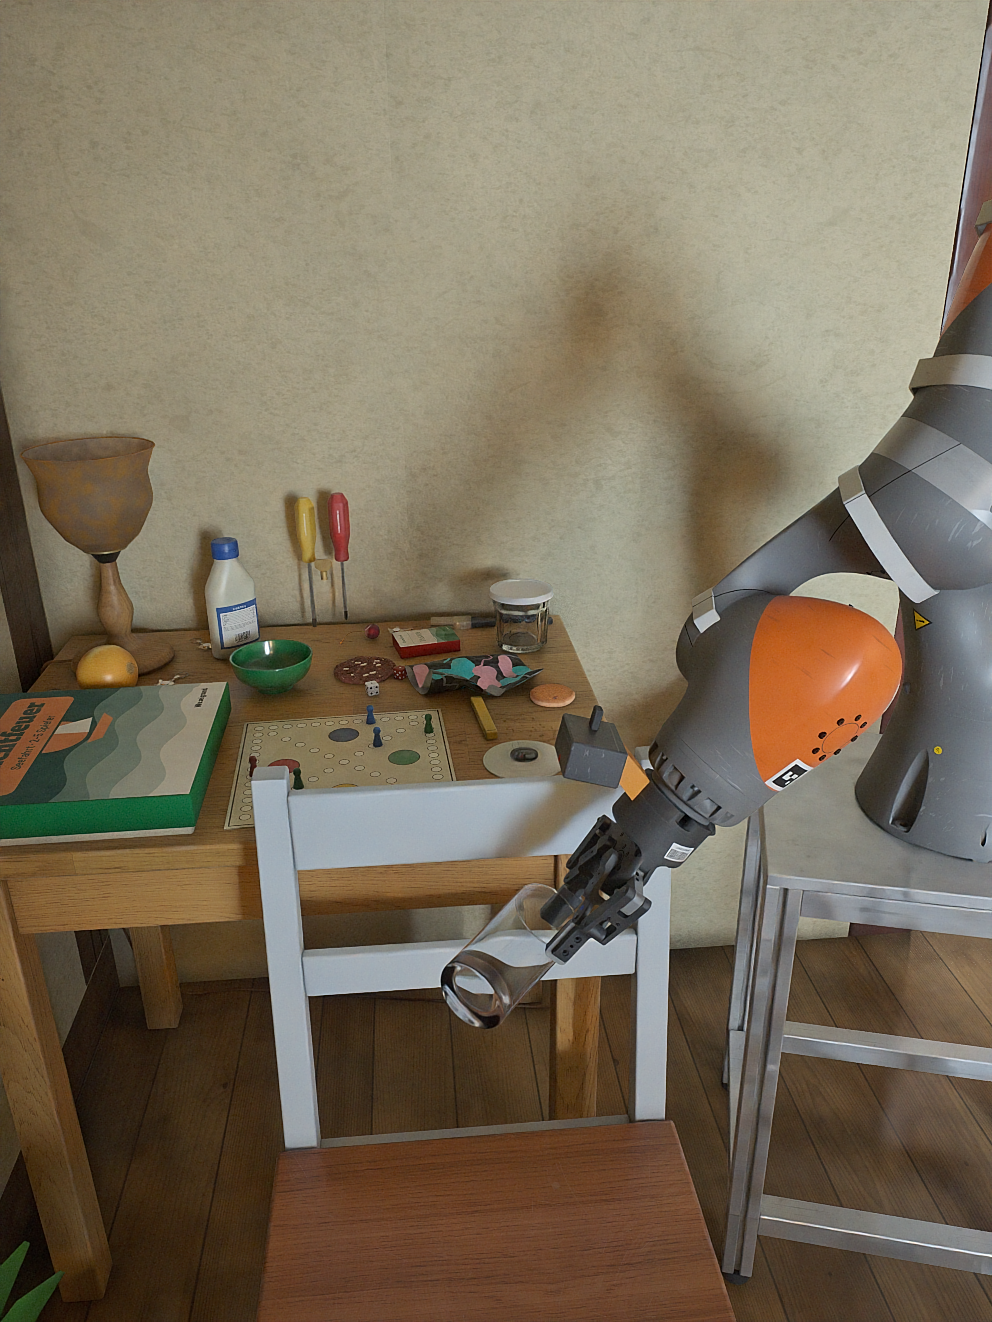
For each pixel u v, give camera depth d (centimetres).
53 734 118.2
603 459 161.9
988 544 70.5
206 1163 156.1
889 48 142.4
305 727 130.0
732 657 77.1
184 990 189.9
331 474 159.1
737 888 197.2
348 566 165.1
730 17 139.2
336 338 151.2
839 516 76.1
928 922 109.2
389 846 97.7
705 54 140.7
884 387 161.2
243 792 114.8
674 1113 163.8
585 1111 129.8
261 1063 175.1
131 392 151.7
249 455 156.8
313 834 96.5
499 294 150.8
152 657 148.2
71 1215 129.3
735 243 150.8
